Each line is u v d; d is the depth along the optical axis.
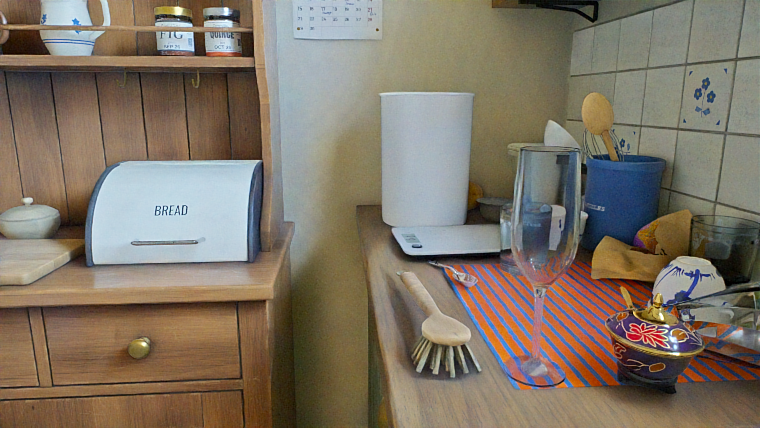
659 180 0.838
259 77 0.996
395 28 1.219
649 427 0.411
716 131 0.776
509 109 1.283
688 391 0.462
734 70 0.736
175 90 1.180
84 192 1.212
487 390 0.463
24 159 1.185
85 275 0.882
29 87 1.153
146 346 0.843
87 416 0.891
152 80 1.171
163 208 0.946
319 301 1.351
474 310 0.638
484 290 0.705
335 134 1.261
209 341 0.879
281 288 1.091
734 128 0.736
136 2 1.134
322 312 1.358
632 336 0.448
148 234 0.934
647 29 0.937
